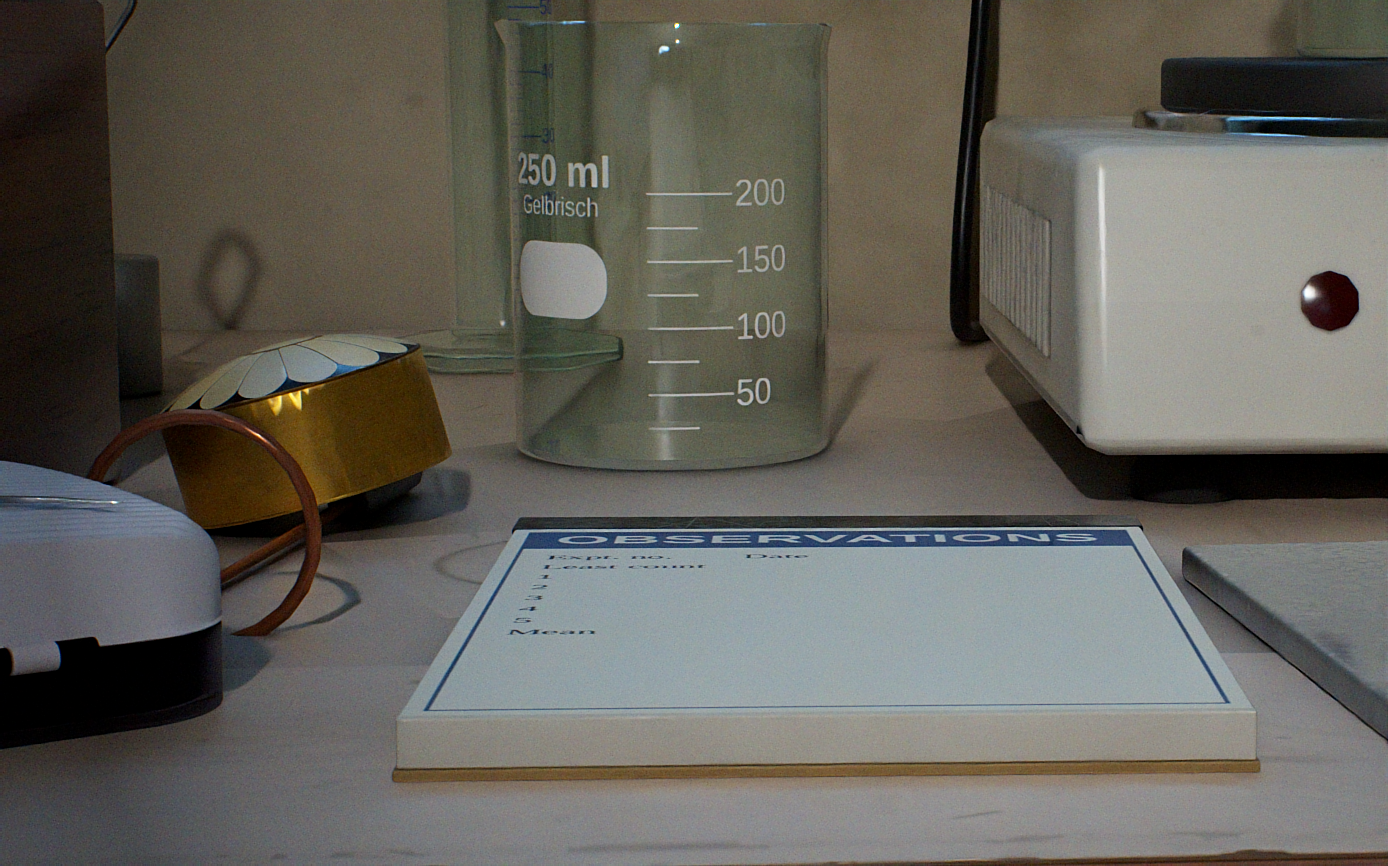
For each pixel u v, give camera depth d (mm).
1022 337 710
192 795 381
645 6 971
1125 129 709
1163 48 989
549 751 389
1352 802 380
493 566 496
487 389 810
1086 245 604
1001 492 634
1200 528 590
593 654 426
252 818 370
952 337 957
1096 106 989
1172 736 394
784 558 505
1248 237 606
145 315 787
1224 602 503
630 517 545
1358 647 446
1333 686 437
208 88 961
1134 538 527
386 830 365
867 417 757
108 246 632
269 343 923
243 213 967
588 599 467
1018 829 366
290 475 476
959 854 355
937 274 991
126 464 667
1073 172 609
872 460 681
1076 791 385
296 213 968
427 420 581
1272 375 603
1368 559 521
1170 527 591
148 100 959
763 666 419
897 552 511
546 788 385
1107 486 644
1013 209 717
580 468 665
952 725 392
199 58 959
